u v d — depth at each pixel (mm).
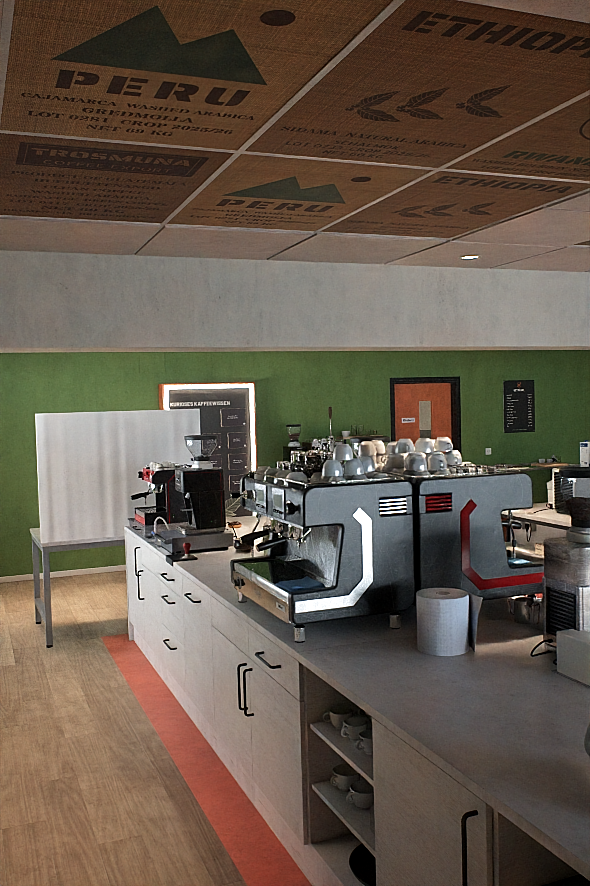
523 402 11162
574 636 2714
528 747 2200
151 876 3236
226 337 3882
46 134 2064
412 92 1854
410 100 1904
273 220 3122
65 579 8882
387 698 2589
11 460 8813
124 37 1536
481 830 2002
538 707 2479
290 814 3252
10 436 8801
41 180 2484
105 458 6470
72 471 6373
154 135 2099
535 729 2317
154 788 3979
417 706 2515
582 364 11507
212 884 3171
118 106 1889
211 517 5312
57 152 2216
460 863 2098
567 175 2597
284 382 9909
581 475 2874
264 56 1639
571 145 2284
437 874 2208
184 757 4319
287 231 3319
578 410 11510
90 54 1606
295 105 1915
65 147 2176
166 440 6653
